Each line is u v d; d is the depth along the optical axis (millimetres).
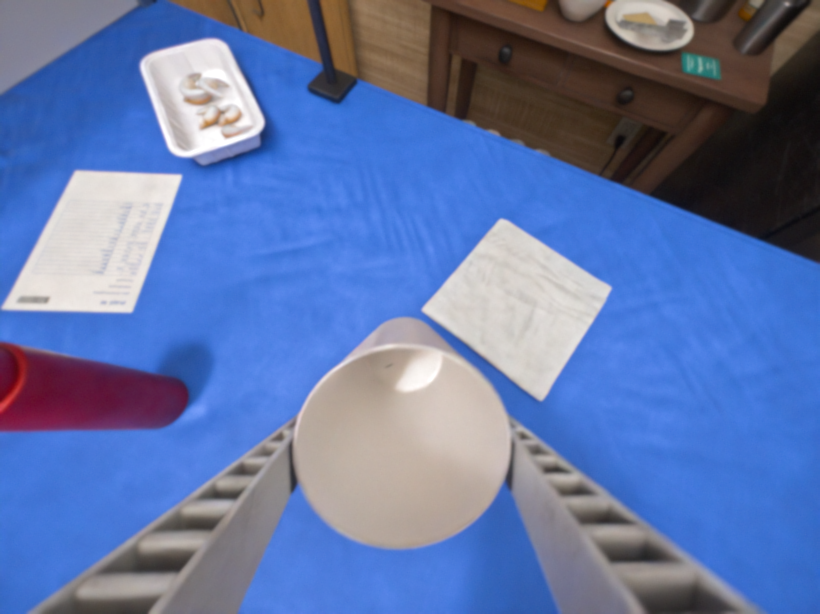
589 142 1216
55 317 378
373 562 302
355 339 380
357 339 380
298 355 371
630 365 380
